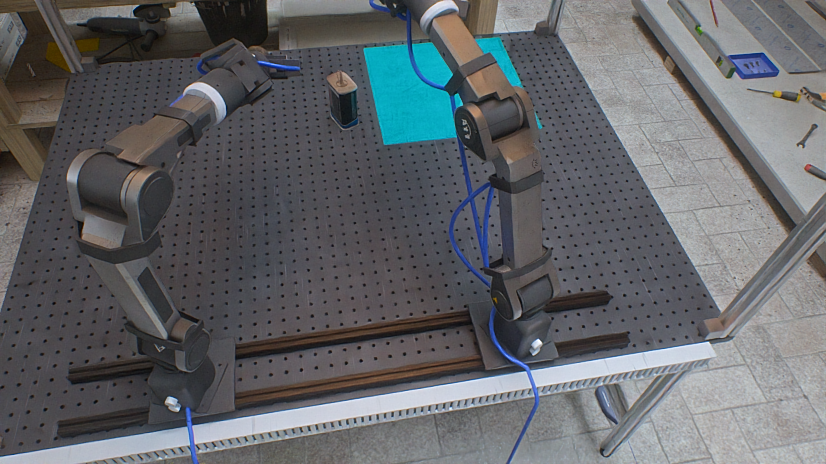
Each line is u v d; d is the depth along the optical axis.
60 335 1.006
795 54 2.594
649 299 1.090
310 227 1.173
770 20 2.763
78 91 1.417
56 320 1.024
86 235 0.646
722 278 1.985
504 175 0.779
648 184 2.254
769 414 1.686
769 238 2.102
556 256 1.146
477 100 0.760
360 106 1.414
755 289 0.946
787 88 2.437
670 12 2.780
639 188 1.270
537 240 0.848
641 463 1.588
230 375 0.942
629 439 1.628
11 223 2.039
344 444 1.595
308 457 1.571
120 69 1.476
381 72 1.500
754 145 2.210
